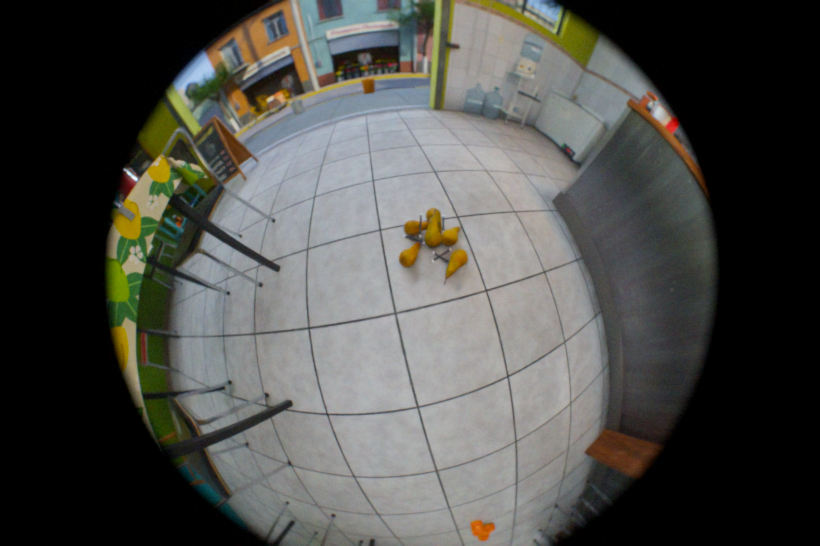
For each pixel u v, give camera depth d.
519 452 0.362
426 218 0.728
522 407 0.459
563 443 0.323
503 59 0.627
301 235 0.740
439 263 0.684
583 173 0.518
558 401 0.441
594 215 0.549
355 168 0.920
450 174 0.890
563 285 0.648
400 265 0.680
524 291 0.641
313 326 0.588
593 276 0.639
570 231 0.777
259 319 0.582
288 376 0.503
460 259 0.620
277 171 1.007
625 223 0.348
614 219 0.415
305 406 0.461
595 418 0.330
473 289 0.646
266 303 0.612
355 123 1.267
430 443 0.425
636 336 0.290
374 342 0.575
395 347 0.570
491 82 1.002
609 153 0.285
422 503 0.263
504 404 0.474
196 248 0.258
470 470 0.352
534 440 0.377
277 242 0.730
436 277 0.663
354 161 0.953
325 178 0.897
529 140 1.271
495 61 0.686
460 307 0.622
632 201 0.266
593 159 0.404
